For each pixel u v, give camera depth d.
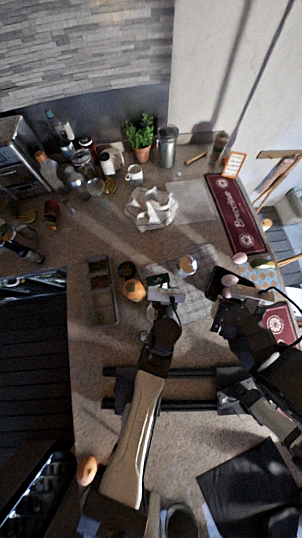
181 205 0.827
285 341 0.619
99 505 0.153
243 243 0.755
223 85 0.690
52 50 0.487
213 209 0.820
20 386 1.382
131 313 0.678
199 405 0.540
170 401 0.565
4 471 0.940
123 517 0.149
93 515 0.146
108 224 0.808
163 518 0.456
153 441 0.534
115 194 0.865
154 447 0.527
